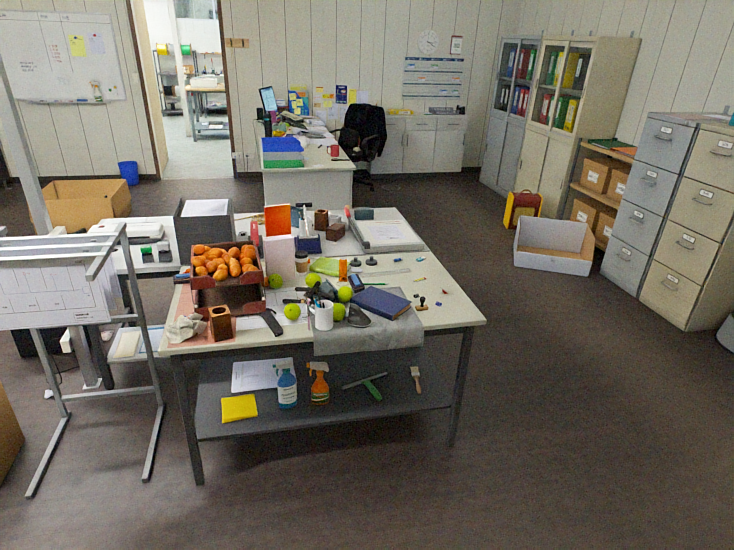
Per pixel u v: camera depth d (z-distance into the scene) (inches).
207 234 87.23
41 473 79.90
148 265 88.26
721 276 120.51
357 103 228.78
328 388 83.89
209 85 301.95
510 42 214.31
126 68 210.45
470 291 144.01
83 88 210.12
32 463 82.73
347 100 237.29
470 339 77.56
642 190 137.88
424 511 77.08
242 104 227.68
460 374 80.86
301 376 91.59
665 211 130.87
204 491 78.96
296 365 94.53
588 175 174.77
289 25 216.25
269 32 215.85
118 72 210.12
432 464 85.56
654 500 80.46
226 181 237.27
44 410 94.04
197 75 402.77
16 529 71.95
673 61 152.26
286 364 79.62
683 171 125.07
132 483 79.84
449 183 248.11
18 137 75.95
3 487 78.30
